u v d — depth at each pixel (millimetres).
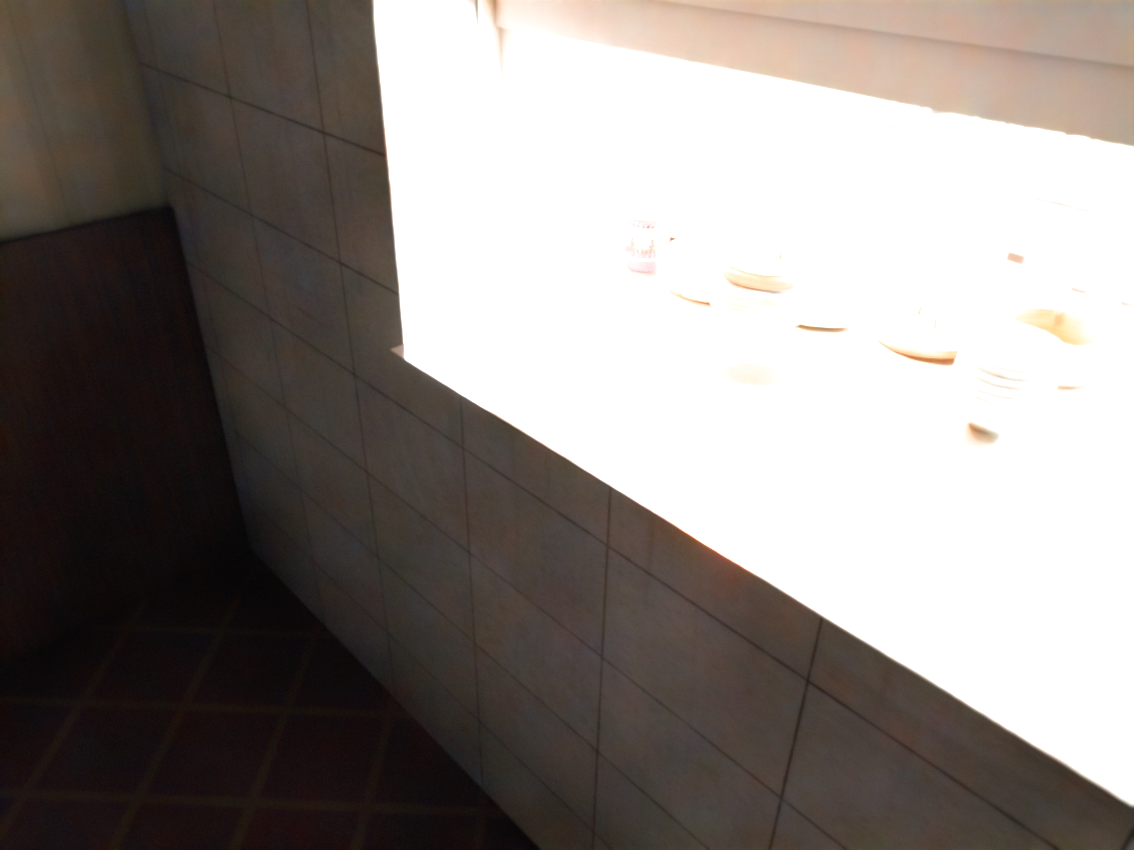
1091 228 2058
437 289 1326
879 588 890
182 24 1512
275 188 1472
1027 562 933
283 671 1988
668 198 1887
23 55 1583
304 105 1304
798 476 1053
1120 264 4137
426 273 1300
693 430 1136
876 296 1511
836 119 2212
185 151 1702
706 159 1922
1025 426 1162
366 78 1160
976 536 968
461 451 1326
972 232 3088
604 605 1188
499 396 1202
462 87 1216
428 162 1226
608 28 1128
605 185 1666
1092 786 741
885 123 2384
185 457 2094
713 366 1291
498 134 1365
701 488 1030
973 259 3192
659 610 1101
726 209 2045
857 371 1284
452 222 1296
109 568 2073
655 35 1078
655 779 1250
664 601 1087
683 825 1239
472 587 1460
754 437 1131
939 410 1194
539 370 1265
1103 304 3112
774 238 1258
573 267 1602
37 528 1918
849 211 2439
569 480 1145
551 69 1534
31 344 1762
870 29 874
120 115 1729
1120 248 4315
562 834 1543
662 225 1538
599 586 1181
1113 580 911
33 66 1600
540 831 1608
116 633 2079
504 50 1304
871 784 934
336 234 1373
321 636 2079
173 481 2098
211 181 1660
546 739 1458
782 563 920
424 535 1525
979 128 2716
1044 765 768
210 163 1634
